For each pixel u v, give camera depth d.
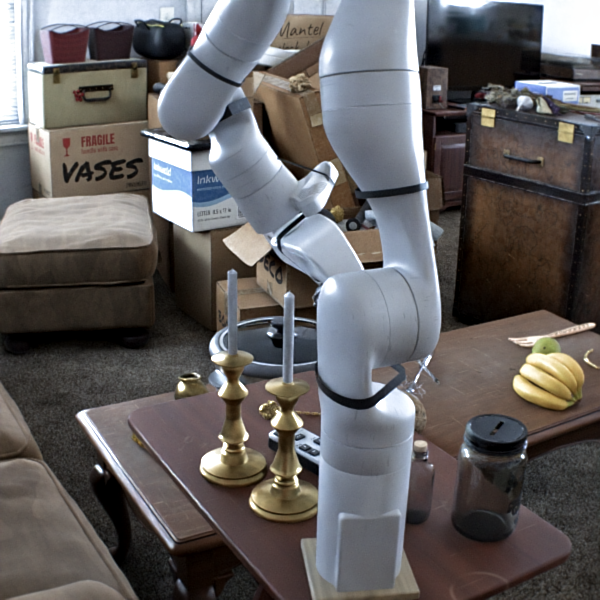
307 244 0.968
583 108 3.077
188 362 3.011
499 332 2.278
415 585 0.886
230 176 0.979
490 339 2.232
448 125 4.932
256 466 1.109
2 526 1.314
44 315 2.956
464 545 0.973
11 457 1.574
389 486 0.840
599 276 3.018
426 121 4.795
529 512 1.036
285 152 3.522
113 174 3.940
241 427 1.097
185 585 1.468
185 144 2.977
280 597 0.885
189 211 3.093
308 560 0.927
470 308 3.329
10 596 1.154
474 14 4.985
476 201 3.194
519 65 5.293
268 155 0.985
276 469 1.025
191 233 3.271
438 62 4.957
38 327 2.966
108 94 3.849
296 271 2.783
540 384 1.862
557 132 2.844
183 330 3.283
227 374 1.068
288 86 3.219
